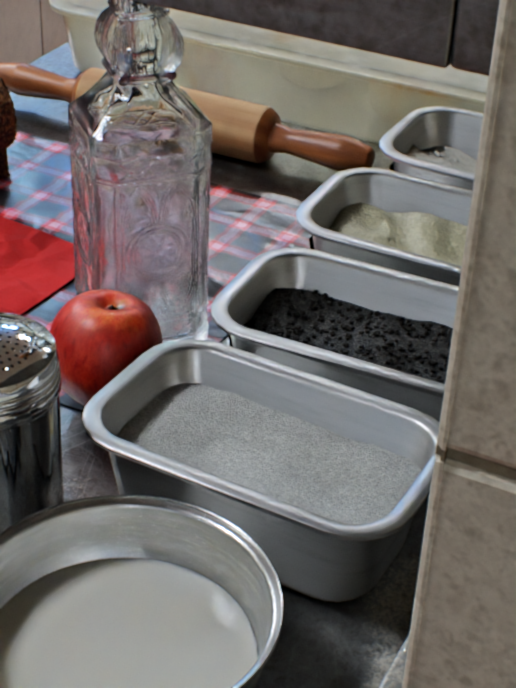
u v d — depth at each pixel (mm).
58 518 621
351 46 319
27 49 3084
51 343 661
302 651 633
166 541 635
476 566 340
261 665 545
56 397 661
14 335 657
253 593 606
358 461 686
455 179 928
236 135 1042
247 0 325
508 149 280
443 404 320
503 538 331
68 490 723
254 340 735
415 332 789
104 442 653
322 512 654
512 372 307
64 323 747
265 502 621
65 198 999
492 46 303
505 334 303
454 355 311
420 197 904
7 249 927
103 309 748
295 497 659
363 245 827
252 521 643
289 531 633
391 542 650
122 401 692
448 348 778
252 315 798
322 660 628
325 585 645
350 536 604
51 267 910
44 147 1072
